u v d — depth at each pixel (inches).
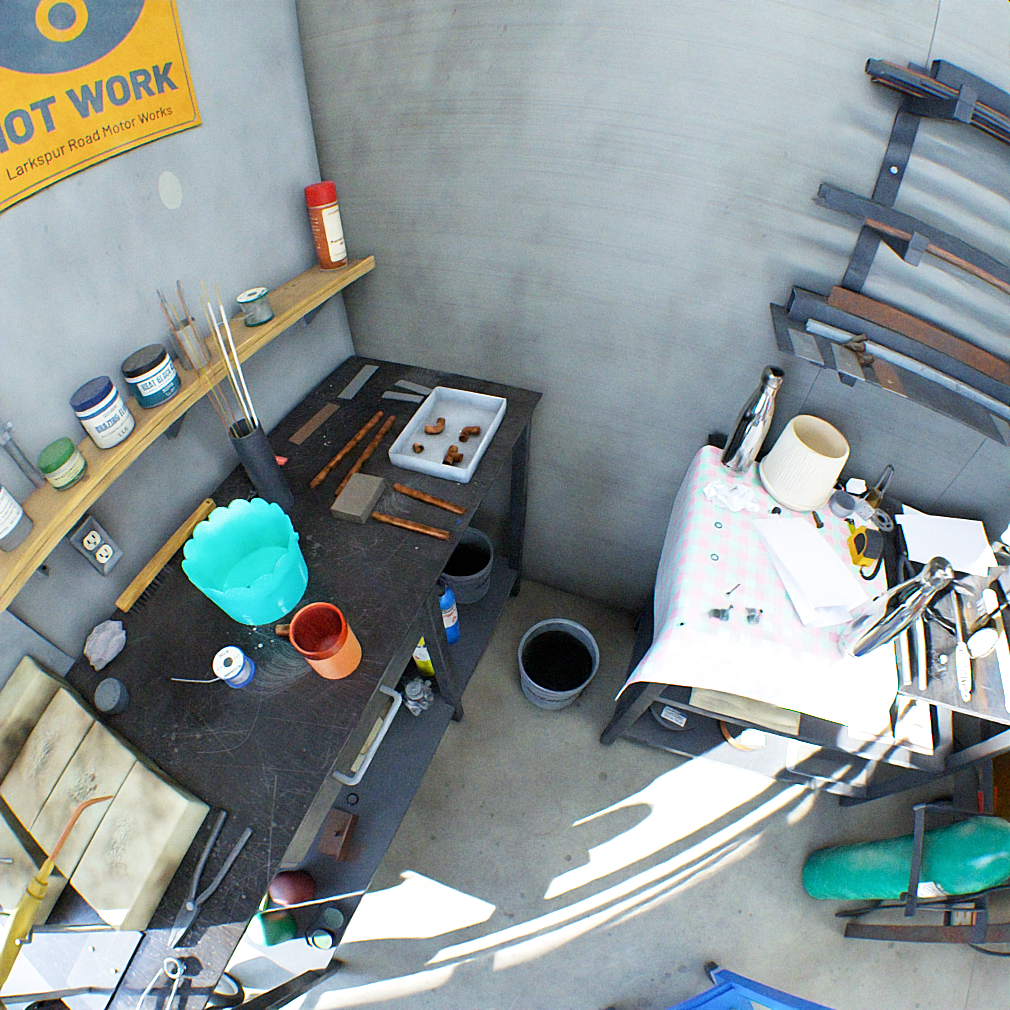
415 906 44.03
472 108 26.78
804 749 44.55
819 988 32.73
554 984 37.88
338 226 34.82
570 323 38.56
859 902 38.85
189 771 22.44
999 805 30.96
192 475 34.51
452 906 44.13
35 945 13.60
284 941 34.14
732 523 33.53
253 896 18.43
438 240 36.71
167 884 17.90
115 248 21.23
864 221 17.61
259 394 39.03
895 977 30.68
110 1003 12.76
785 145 21.10
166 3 13.97
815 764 43.26
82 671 25.78
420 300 42.27
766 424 31.82
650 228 29.67
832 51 14.97
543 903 44.23
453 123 28.12
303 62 26.05
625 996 36.29
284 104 27.08
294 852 22.60
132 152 18.87
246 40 20.68
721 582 30.31
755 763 47.72
